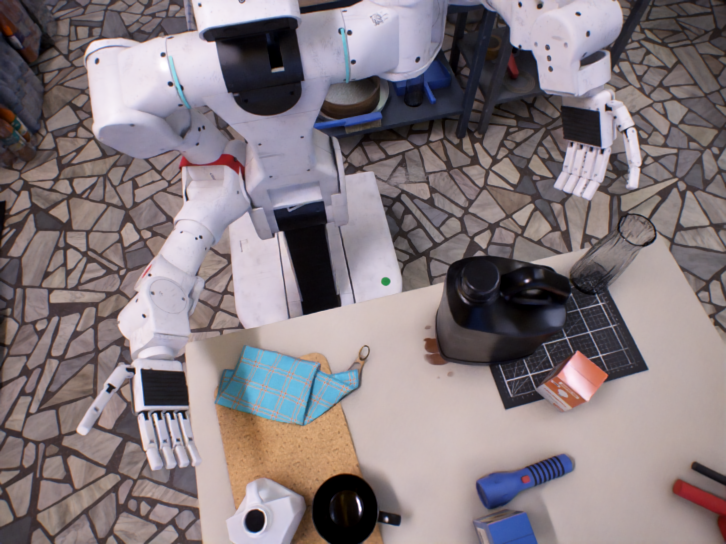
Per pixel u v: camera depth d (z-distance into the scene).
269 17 0.538
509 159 2.065
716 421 0.840
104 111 0.658
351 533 0.757
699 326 0.921
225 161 0.895
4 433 1.590
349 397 0.878
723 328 1.698
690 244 1.856
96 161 2.117
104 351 1.715
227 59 0.630
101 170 2.093
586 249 1.004
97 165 2.106
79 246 1.918
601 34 0.604
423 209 1.958
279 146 0.811
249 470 0.821
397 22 0.669
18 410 1.624
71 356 1.709
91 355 1.710
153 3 2.624
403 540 0.771
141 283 0.781
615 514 0.778
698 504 0.761
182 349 1.713
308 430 0.849
